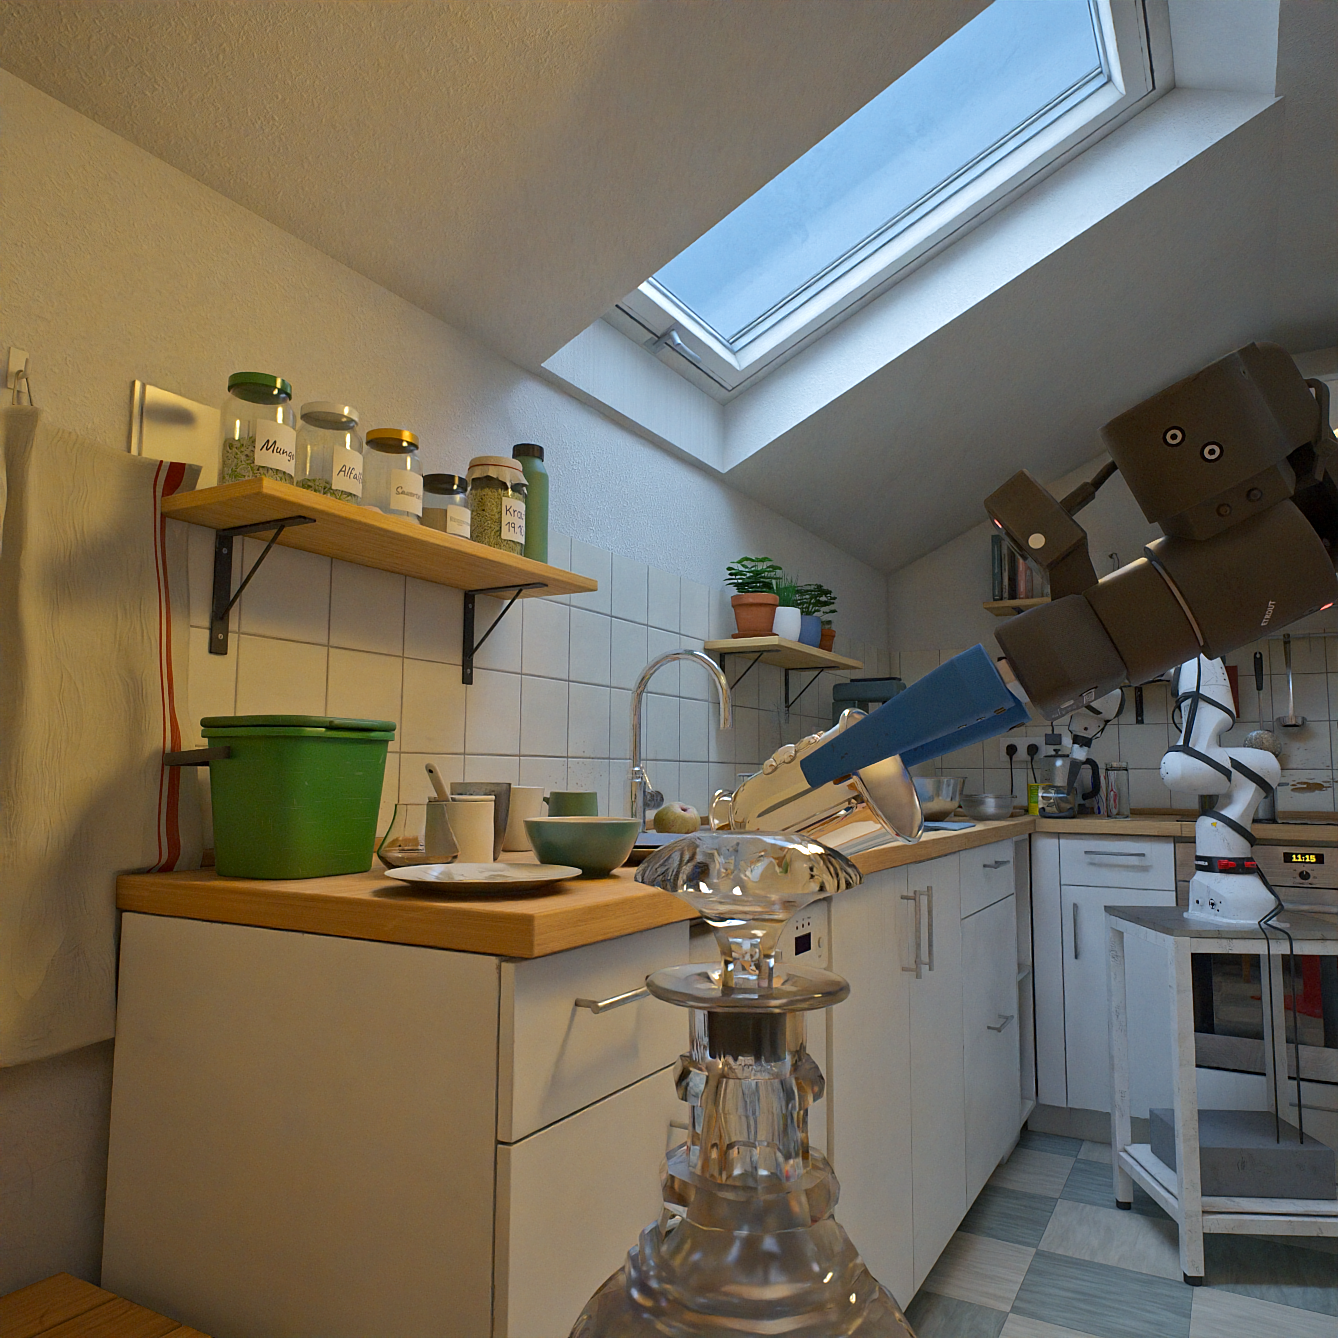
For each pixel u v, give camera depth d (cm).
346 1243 92.4
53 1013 107.0
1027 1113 275.1
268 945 101.0
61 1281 104.1
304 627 141.5
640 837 153.2
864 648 355.3
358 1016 94.1
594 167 152.6
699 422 247.4
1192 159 209.7
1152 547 42.1
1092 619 41.5
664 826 157.5
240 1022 102.1
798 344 246.6
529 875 108.0
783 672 290.8
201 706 126.9
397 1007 91.8
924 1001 192.9
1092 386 295.3
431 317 167.9
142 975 110.6
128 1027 111.0
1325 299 287.2
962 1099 214.7
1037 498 43.6
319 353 146.7
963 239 232.0
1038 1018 289.4
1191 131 209.7
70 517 113.4
